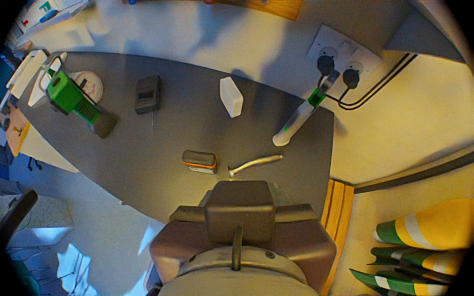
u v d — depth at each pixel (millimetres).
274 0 196
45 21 193
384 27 152
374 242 504
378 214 559
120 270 854
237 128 359
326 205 754
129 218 1026
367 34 183
